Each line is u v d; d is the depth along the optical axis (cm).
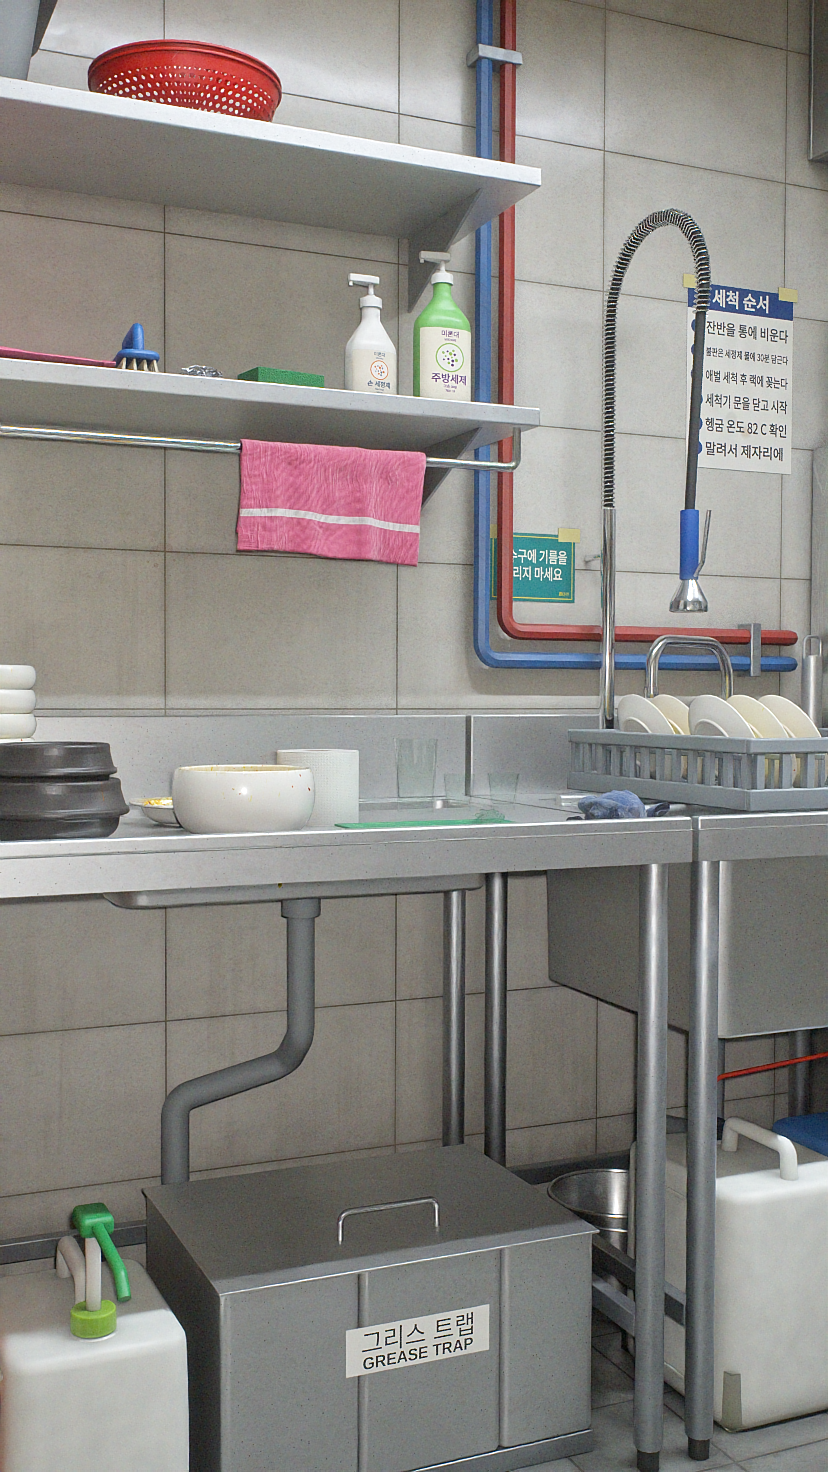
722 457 269.4
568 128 254.2
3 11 185.8
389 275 241.5
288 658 236.6
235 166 208.9
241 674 233.4
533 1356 190.5
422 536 245.5
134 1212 229.2
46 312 219.2
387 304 241.5
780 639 271.2
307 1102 240.4
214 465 230.5
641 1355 188.7
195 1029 232.3
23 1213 222.2
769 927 200.5
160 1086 230.2
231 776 167.6
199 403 201.5
